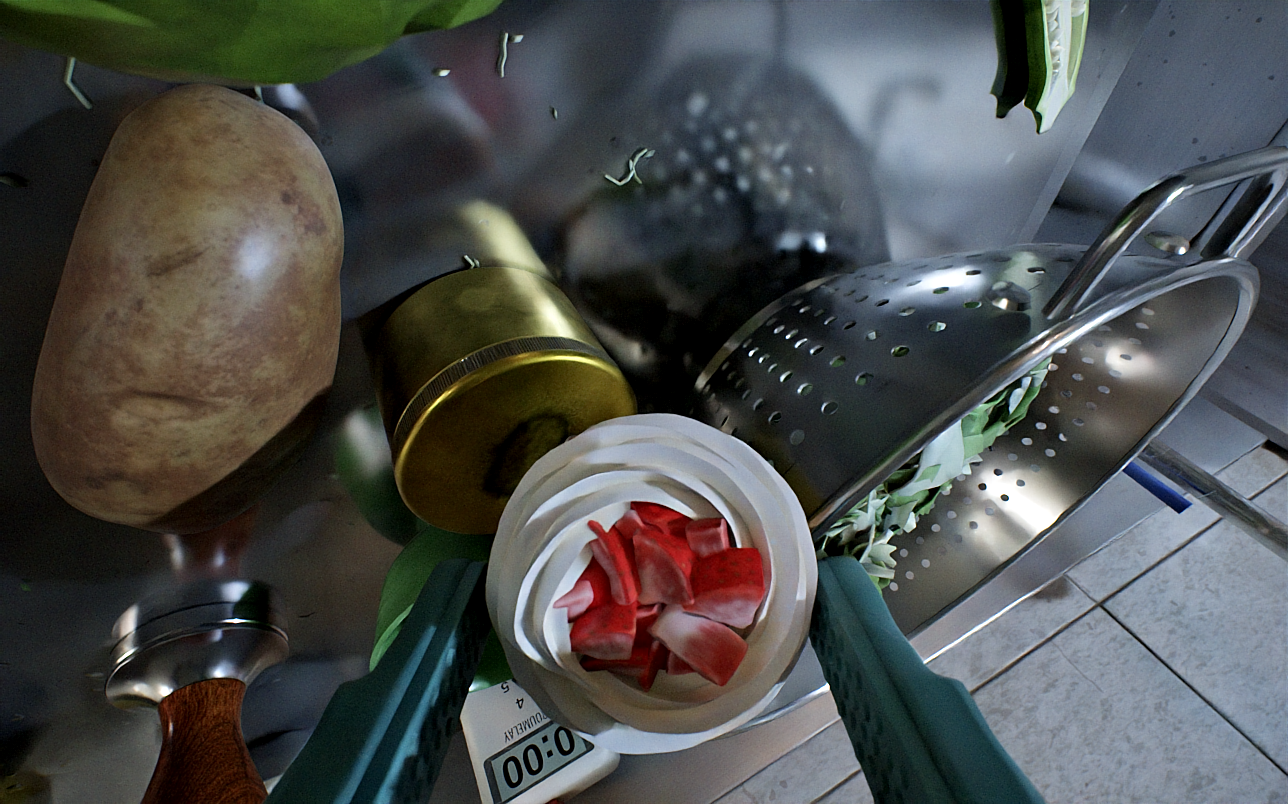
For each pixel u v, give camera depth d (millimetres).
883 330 169
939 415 137
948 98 227
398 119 143
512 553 97
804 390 202
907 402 149
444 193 160
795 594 103
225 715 210
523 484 110
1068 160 296
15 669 197
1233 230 160
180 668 209
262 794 196
